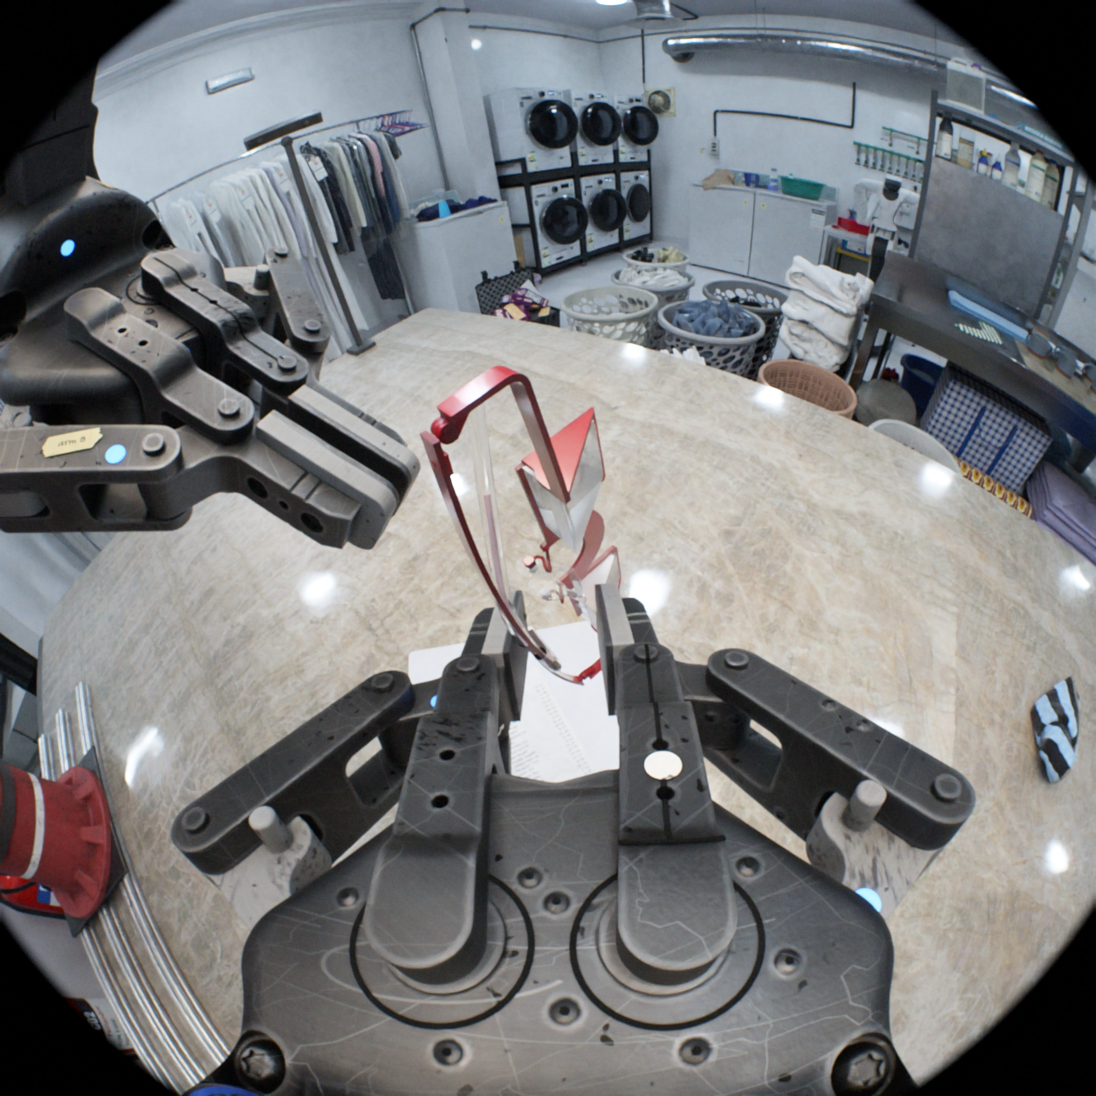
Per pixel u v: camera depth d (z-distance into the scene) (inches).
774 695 2.66
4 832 4.57
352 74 68.86
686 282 79.26
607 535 18.14
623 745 2.24
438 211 92.85
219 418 2.83
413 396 28.26
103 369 2.29
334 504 3.34
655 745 2.26
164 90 35.88
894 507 16.86
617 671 3.54
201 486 2.98
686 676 3.34
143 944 7.29
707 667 3.15
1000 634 11.65
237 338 3.23
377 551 19.33
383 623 16.75
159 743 13.68
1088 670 8.73
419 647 15.87
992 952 4.28
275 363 3.40
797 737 2.31
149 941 7.06
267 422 3.13
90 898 7.10
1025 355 31.07
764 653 13.81
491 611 4.85
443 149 105.36
